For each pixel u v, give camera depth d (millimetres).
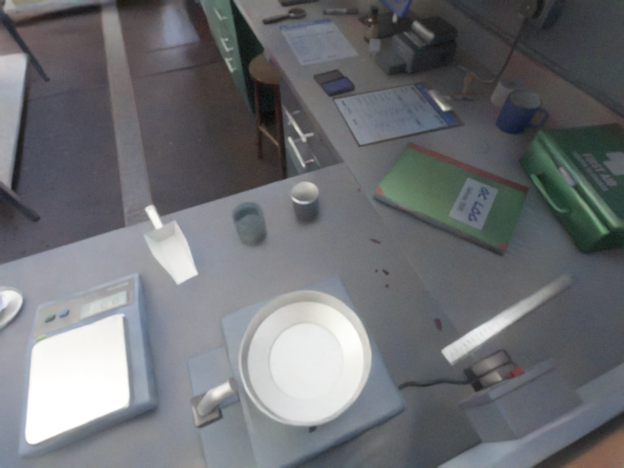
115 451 495
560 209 698
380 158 852
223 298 634
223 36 2258
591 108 844
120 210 1903
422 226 730
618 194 649
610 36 778
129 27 3175
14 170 2087
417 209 729
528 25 947
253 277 659
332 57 1134
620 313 616
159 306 625
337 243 705
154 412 524
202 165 2110
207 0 2424
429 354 574
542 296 634
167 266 659
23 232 1816
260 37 1231
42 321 570
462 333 595
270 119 2374
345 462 487
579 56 852
